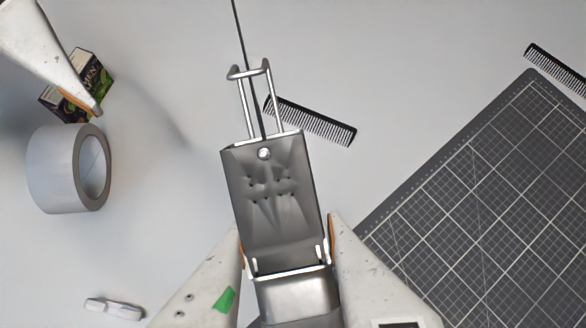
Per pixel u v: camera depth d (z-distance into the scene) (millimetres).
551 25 651
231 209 523
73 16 609
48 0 617
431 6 651
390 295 145
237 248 176
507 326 490
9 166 527
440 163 557
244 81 587
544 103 598
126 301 479
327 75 598
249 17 625
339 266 165
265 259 175
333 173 547
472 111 590
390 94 593
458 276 507
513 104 595
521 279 510
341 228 182
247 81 588
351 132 569
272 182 172
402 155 561
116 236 504
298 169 171
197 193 528
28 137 541
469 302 497
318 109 578
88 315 472
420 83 602
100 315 473
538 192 550
